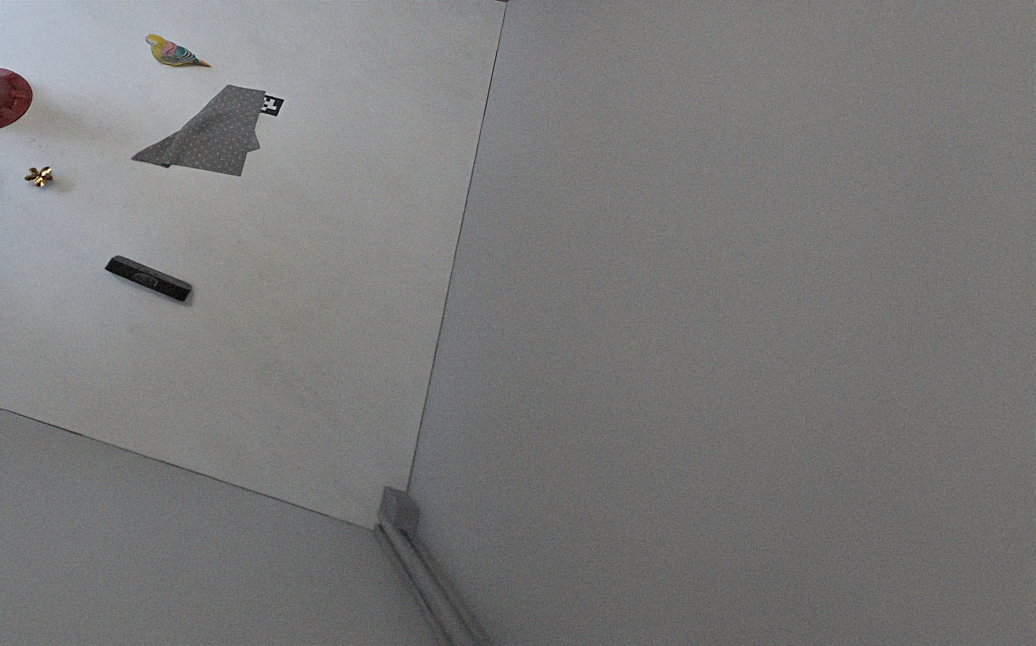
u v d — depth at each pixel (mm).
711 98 405
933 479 218
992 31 262
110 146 750
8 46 831
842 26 333
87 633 321
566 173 535
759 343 301
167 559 410
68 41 837
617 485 344
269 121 772
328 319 642
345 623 392
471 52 835
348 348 626
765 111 358
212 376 610
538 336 473
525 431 439
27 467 487
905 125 279
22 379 607
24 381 606
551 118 605
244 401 599
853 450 244
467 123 774
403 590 454
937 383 228
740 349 309
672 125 430
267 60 823
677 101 436
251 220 700
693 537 291
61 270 666
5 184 720
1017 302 217
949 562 205
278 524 506
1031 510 192
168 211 705
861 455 241
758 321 306
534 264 522
